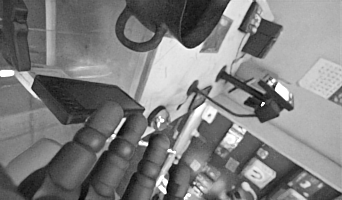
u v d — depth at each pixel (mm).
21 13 147
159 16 195
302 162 1049
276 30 872
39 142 258
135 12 217
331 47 1098
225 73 885
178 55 458
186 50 477
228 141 1342
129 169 2124
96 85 279
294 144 1218
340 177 1064
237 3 568
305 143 1283
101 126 76
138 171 95
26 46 170
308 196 1343
